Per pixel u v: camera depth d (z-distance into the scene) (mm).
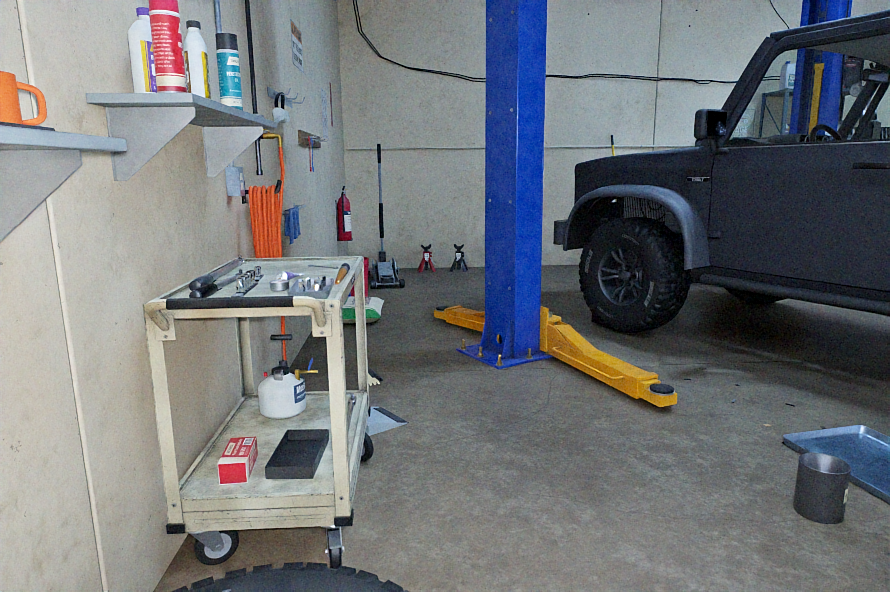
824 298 3053
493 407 2925
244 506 1666
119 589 1482
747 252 3463
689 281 3923
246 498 1661
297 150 3961
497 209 3585
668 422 2732
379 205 6426
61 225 1271
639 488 2175
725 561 1769
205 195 2167
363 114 6676
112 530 1454
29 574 1141
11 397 1102
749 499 2095
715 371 3401
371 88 6625
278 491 1704
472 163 6854
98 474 1396
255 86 2752
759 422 2721
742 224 3461
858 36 2931
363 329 2397
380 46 6541
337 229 5971
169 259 1832
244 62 2724
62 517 1251
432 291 5703
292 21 3878
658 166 3890
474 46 6597
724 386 3169
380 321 4601
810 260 3173
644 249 3905
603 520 1980
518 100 3316
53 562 1217
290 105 3740
